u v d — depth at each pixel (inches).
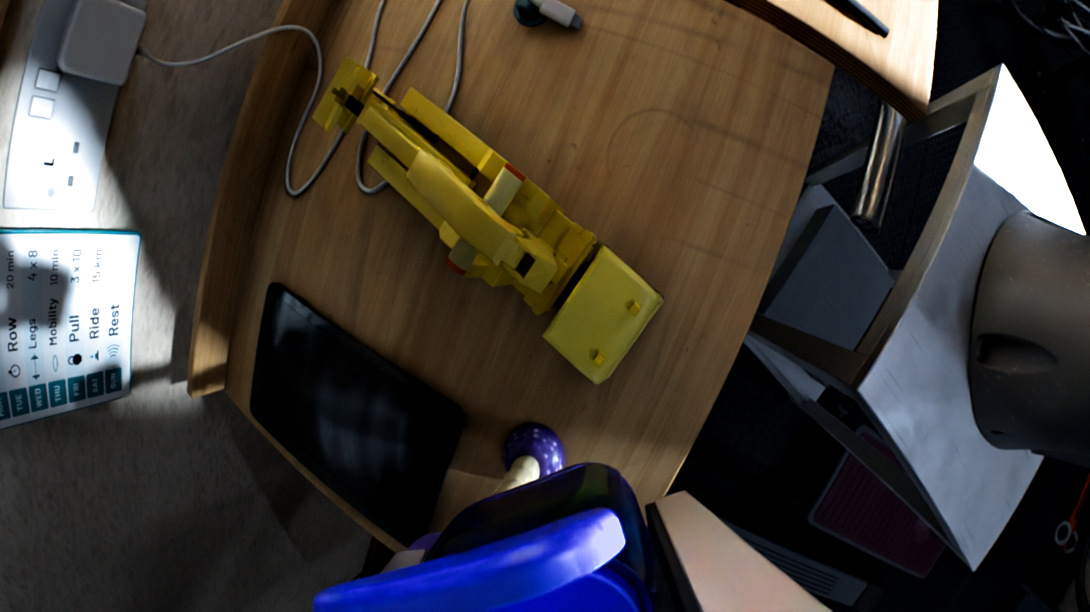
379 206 10.91
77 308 6.57
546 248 7.52
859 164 23.75
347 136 11.08
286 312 11.55
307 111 11.30
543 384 10.13
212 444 15.46
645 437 9.62
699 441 42.36
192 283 12.15
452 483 10.90
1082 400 3.95
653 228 9.32
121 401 9.69
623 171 9.40
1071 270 4.95
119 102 6.80
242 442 17.77
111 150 7.11
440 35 10.24
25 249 4.43
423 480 10.72
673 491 39.43
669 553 2.21
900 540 29.52
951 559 33.02
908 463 10.58
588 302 7.13
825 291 29.72
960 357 9.78
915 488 15.86
